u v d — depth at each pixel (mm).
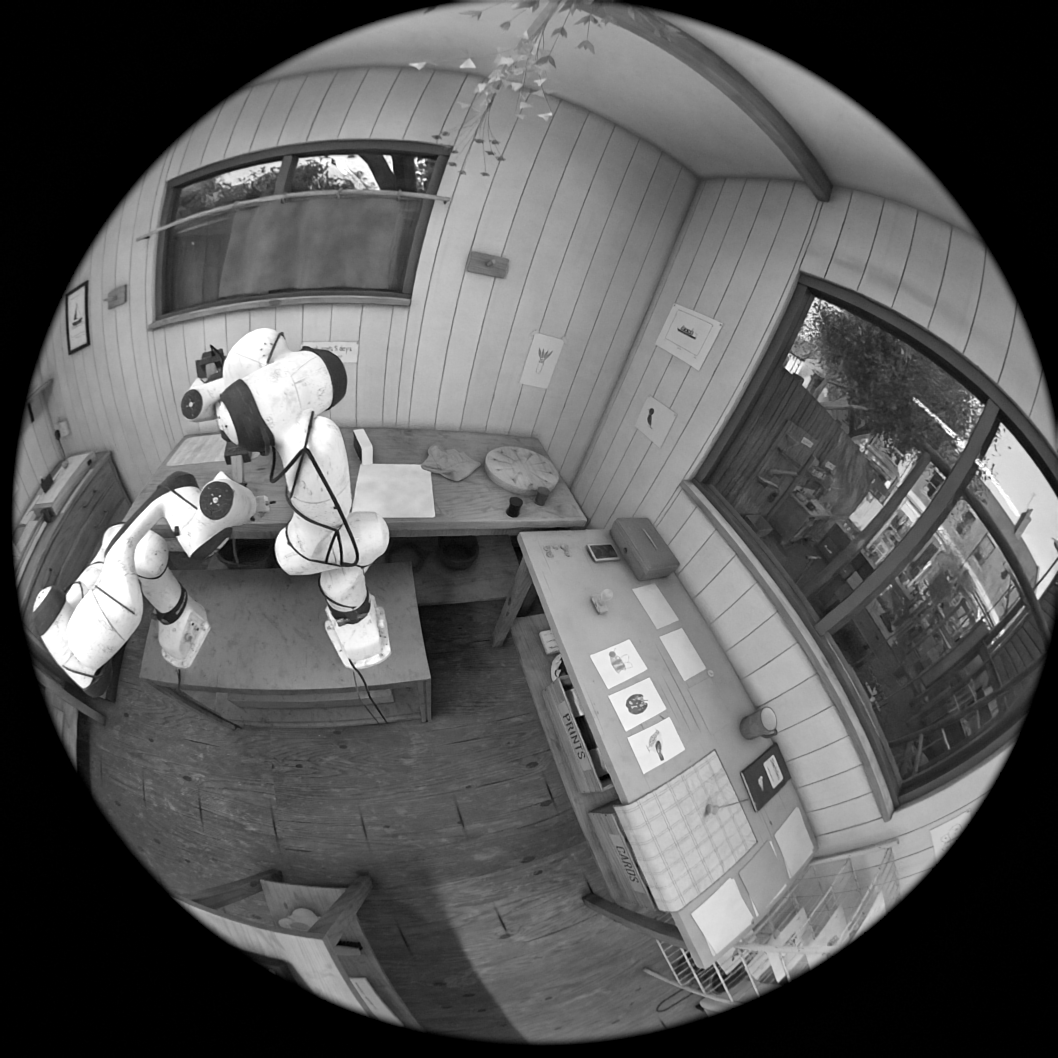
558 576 959
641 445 1314
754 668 793
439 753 1046
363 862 571
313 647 672
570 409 1480
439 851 716
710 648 899
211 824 335
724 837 422
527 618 1457
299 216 483
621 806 503
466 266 879
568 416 1506
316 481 382
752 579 840
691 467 1071
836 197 283
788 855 338
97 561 180
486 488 1111
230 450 465
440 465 1102
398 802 827
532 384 1321
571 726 965
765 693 738
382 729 1038
